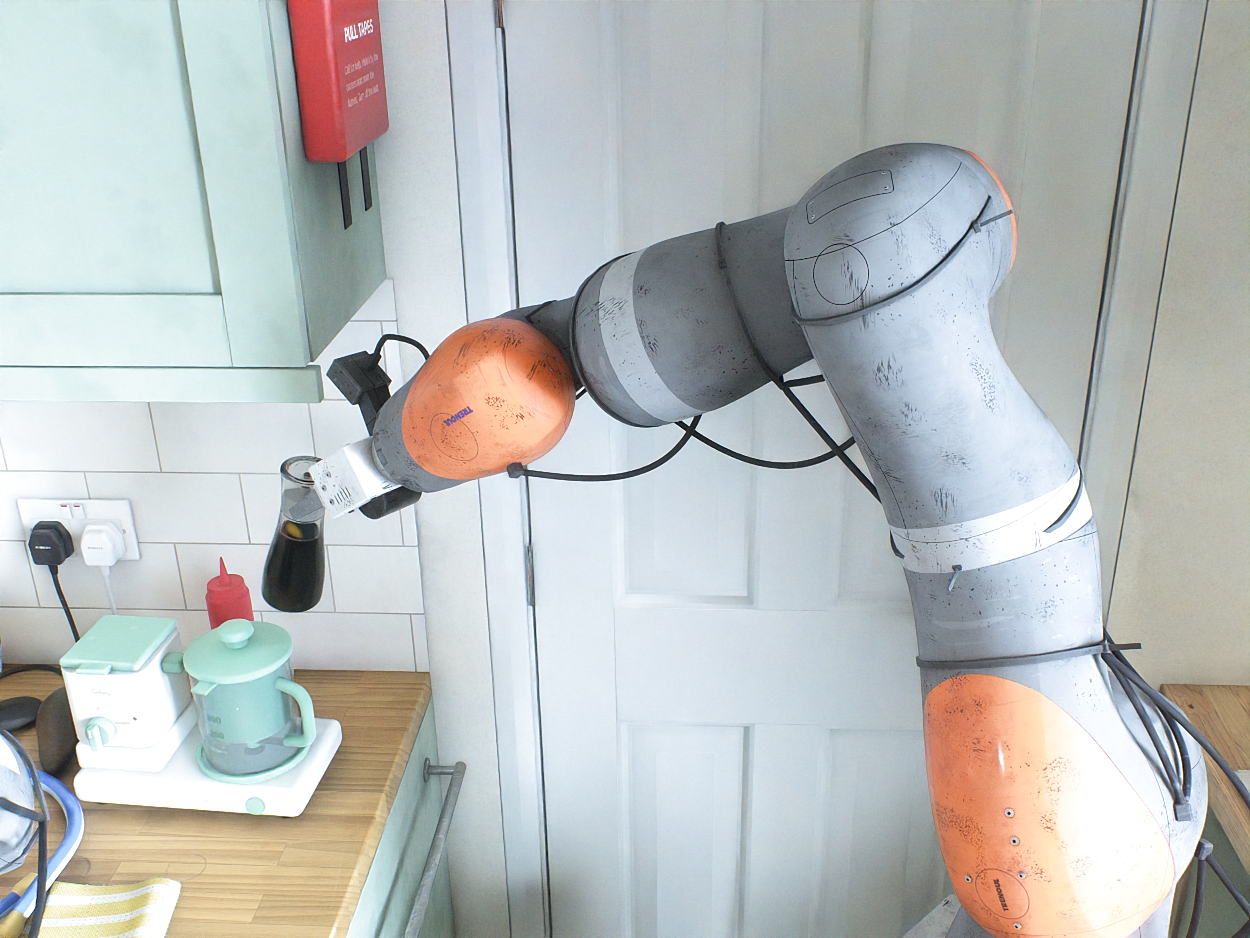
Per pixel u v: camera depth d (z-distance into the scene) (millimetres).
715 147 1413
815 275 787
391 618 1657
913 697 1692
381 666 1689
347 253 1311
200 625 1678
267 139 1099
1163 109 1351
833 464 1559
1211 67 1331
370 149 1396
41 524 1604
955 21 1345
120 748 1422
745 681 1697
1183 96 1344
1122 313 1446
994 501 824
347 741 1550
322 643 1679
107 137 1114
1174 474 1522
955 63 1362
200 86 1083
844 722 1715
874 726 1716
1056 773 813
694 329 904
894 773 1749
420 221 1446
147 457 1579
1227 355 1458
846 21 1348
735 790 1785
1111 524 1554
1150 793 834
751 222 939
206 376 1194
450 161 1416
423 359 1515
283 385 1193
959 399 794
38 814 865
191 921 1277
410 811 1587
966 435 806
